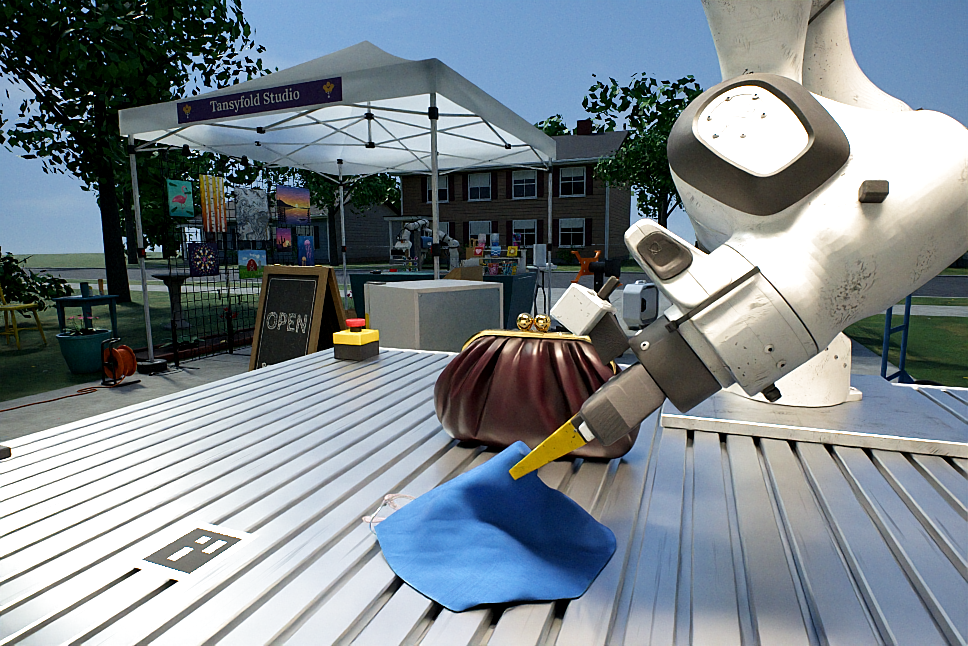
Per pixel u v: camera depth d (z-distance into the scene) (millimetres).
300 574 377
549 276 5937
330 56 4702
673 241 324
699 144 332
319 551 411
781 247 303
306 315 2838
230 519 455
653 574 373
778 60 443
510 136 5761
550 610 338
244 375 971
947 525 429
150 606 343
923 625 317
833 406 693
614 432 302
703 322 310
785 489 499
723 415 664
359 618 334
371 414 741
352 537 426
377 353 1137
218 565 388
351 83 3395
